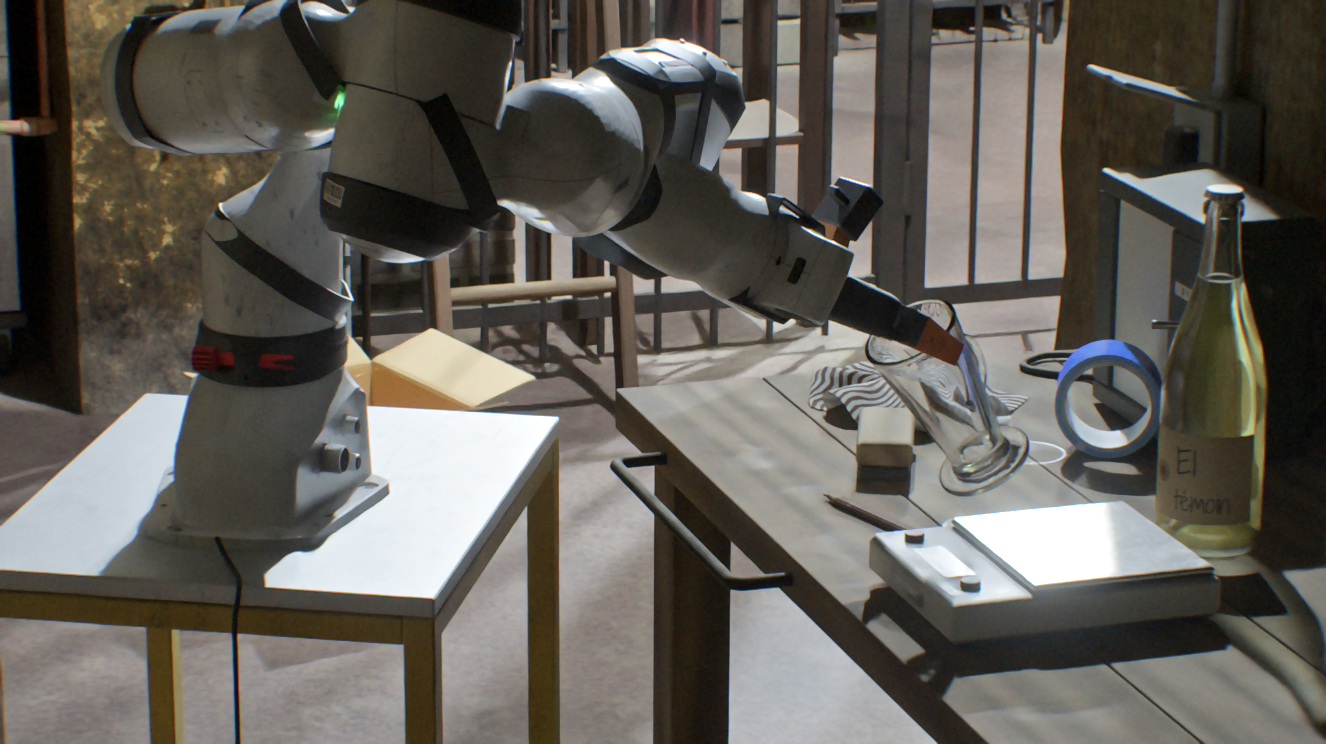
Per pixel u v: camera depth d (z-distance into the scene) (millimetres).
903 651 2701
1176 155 3356
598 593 5413
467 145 2436
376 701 4982
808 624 5288
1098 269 3294
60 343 6442
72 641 5202
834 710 4960
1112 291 3271
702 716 3388
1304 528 2984
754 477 3108
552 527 3052
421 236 2438
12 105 6855
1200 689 2629
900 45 6599
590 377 6528
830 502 3043
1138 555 2773
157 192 6212
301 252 2758
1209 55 3444
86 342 6249
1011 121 8667
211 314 2787
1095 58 3694
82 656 5144
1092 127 3715
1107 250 3271
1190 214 3104
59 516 2786
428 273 6140
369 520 2781
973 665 2673
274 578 2651
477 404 5531
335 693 5010
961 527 2841
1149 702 2603
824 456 3167
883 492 3070
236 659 2611
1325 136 3230
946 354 2874
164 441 2975
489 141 2460
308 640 5212
